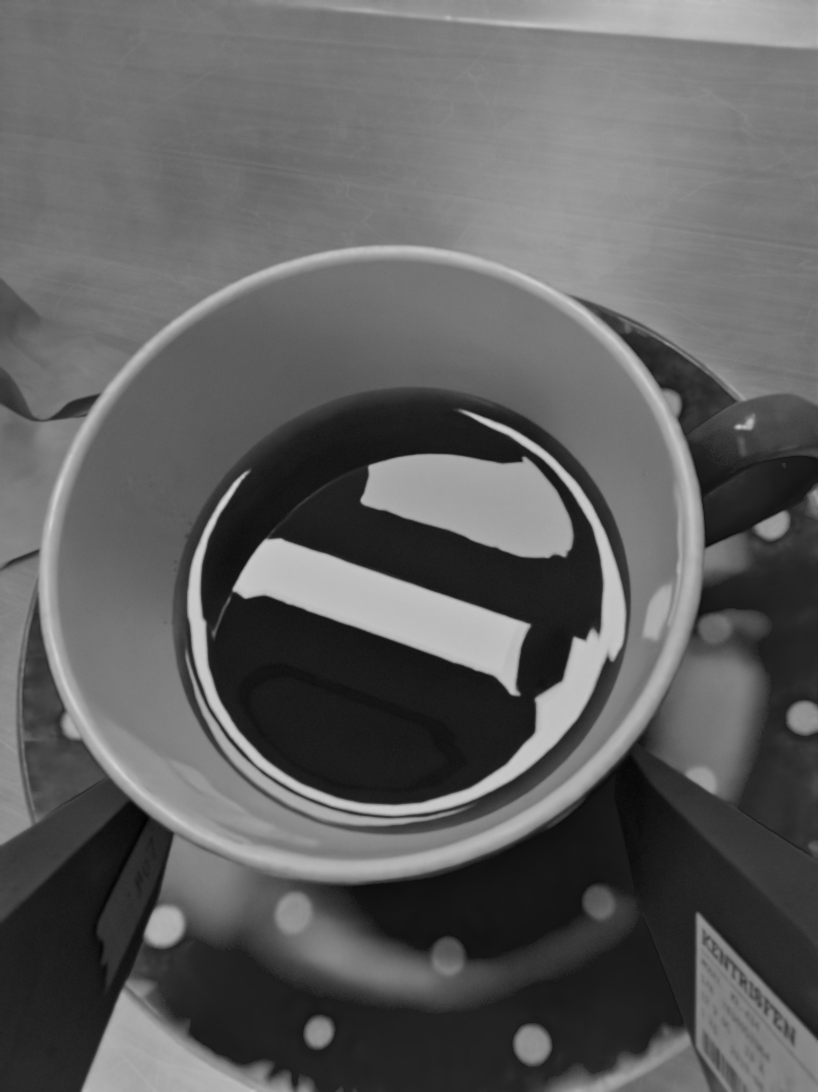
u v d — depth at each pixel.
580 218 0.446
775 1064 0.081
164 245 0.574
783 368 0.455
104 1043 0.232
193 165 0.522
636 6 0.380
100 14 0.479
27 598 0.358
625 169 0.420
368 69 0.439
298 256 0.535
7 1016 0.078
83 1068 0.093
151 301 0.556
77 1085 0.092
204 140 0.507
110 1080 0.226
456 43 0.413
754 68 0.370
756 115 0.382
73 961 0.089
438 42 0.416
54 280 0.581
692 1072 0.225
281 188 0.507
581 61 0.396
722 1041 0.091
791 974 0.078
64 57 0.508
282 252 0.538
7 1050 0.078
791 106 0.374
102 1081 0.226
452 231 0.481
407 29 0.418
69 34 0.496
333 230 0.512
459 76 0.423
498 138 0.435
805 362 0.448
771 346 0.450
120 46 0.488
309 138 0.478
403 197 0.479
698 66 0.378
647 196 0.424
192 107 0.495
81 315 0.543
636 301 0.464
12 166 0.582
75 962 0.090
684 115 0.393
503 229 0.467
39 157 0.567
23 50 0.516
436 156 0.455
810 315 0.431
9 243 0.628
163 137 0.517
